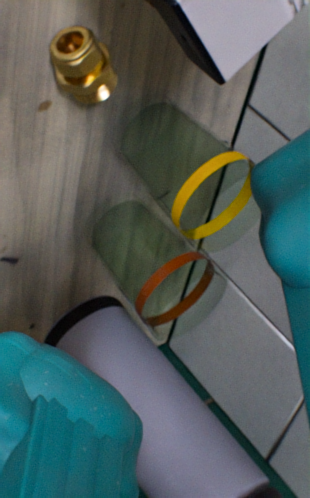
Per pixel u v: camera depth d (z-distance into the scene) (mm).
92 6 394
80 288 579
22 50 385
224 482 504
